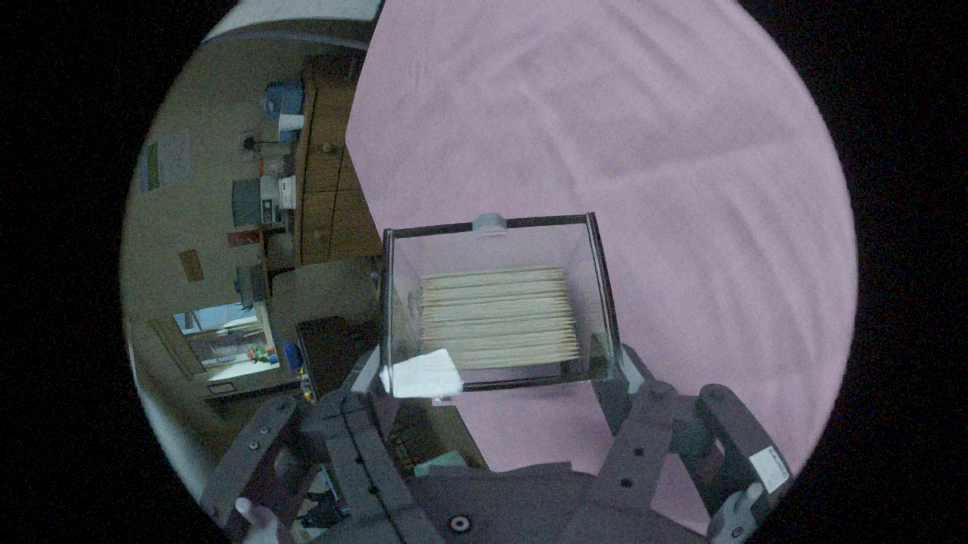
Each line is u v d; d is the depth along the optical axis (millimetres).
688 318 171
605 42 176
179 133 829
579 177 218
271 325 2237
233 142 1089
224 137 1038
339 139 1026
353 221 1377
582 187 218
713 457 74
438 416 2218
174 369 1841
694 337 168
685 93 146
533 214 258
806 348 109
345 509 2906
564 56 204
